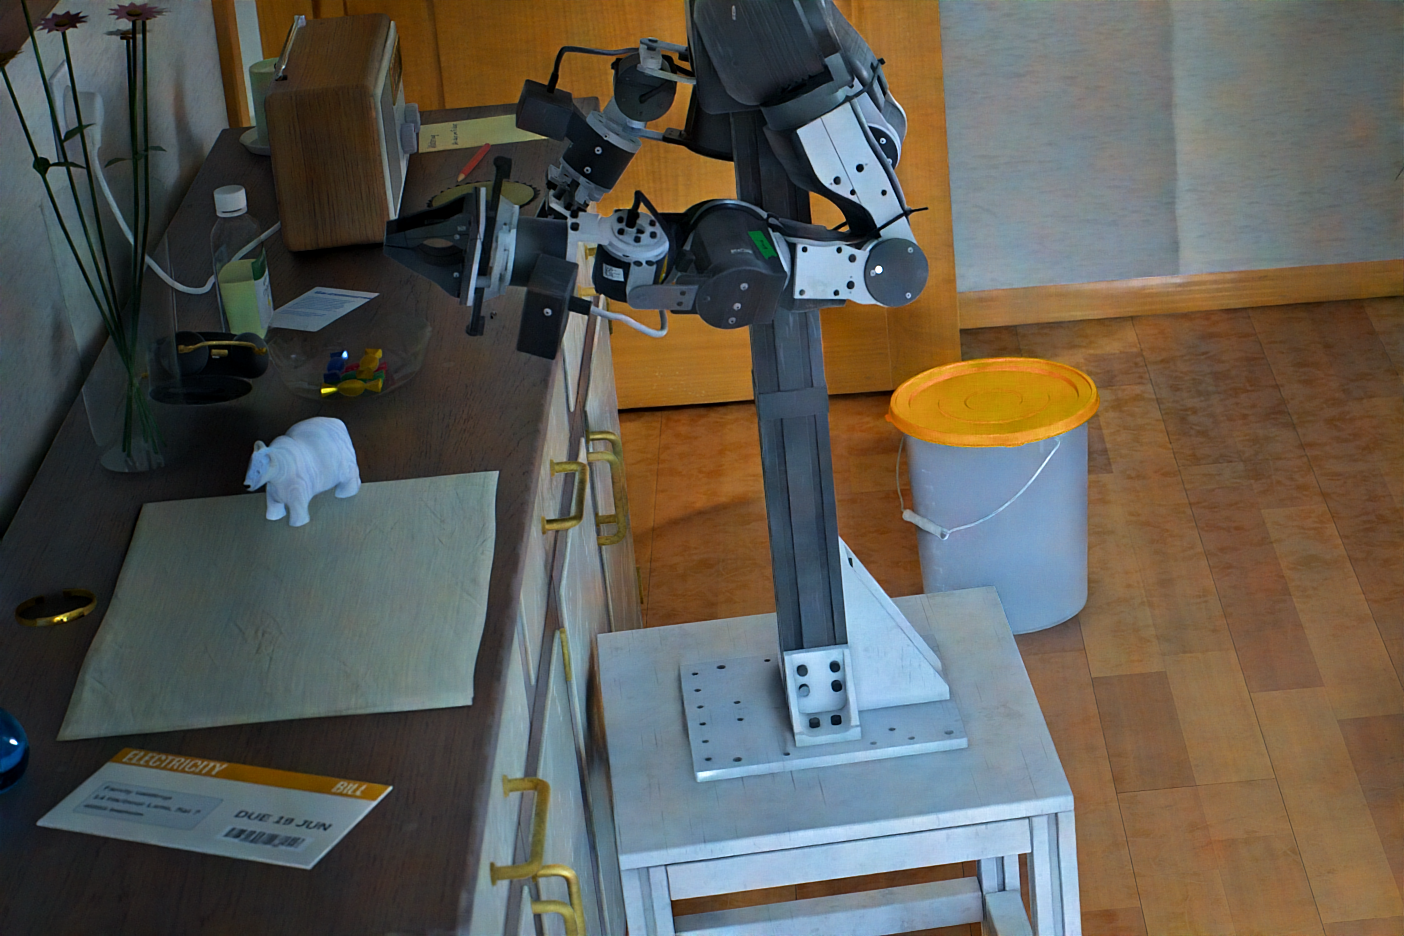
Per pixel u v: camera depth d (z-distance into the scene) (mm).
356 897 1914
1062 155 5043
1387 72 5066
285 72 3025
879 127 2796
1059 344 5054
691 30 2563
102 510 2478
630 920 2690
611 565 3367
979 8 4921
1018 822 2744
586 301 2384
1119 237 5115
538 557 2634
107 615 2287
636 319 4765
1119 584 4227
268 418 2650
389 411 2656
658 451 4691
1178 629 4098
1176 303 5169
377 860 1956
